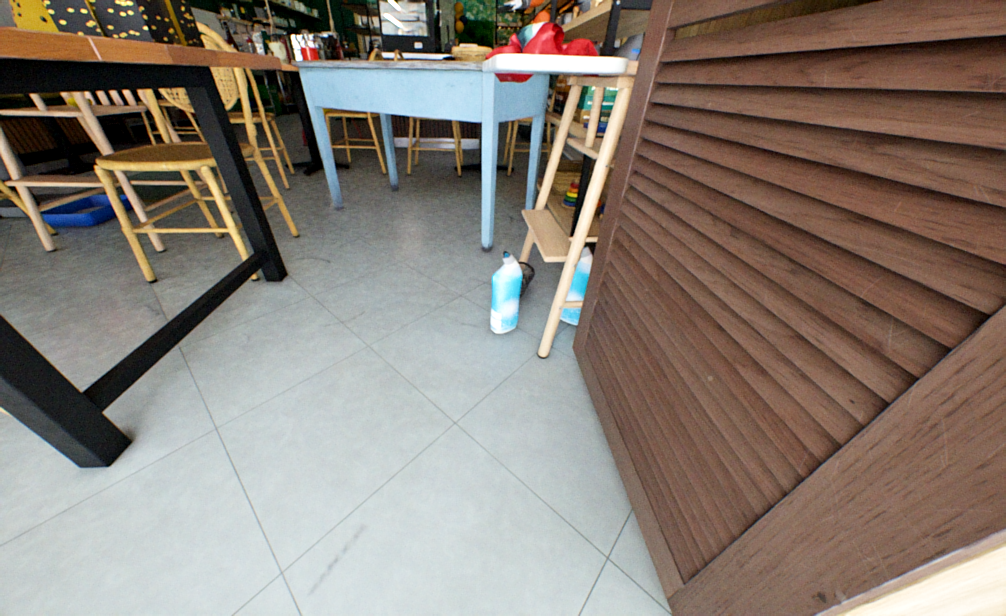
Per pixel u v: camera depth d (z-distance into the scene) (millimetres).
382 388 884
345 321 1119
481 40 9133
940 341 201
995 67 181
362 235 1718
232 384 882
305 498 651
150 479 674
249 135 1353
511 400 861
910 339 219
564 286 878
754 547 331
